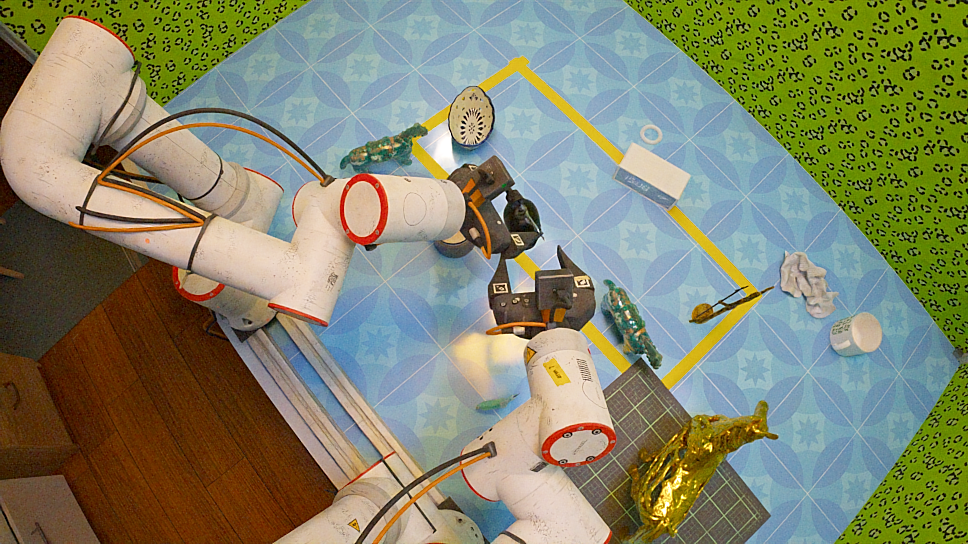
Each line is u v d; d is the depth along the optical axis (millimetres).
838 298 1139
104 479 1743
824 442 1054
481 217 686
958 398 1007
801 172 1222
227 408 1828
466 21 1321
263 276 609
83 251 1973
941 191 910
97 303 1917
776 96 1149
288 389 1041
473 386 1086
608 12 1335
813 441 1055
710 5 1123
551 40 1307
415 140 1228
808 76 1032
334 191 636
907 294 1143
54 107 516
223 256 593
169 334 1894
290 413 1070
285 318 1078
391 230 588
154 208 569
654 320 1124
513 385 1088
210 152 812
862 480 1030
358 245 1162
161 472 1760
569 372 572
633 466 1034
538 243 1166
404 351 1103
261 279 610
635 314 1035
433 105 1253
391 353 1102
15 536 1386
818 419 1068
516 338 1112
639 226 1178
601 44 1306
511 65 1285
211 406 1828
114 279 1943
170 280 1949
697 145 1234
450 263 1153
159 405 1824
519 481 581
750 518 1012
